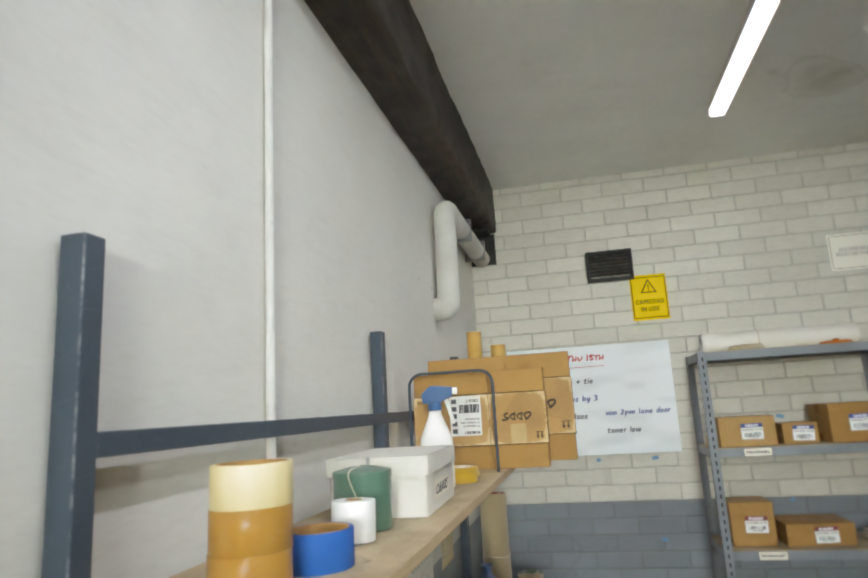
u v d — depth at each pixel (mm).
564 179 3784
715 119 3077
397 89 2058
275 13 1414
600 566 3397
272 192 1269
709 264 3544
